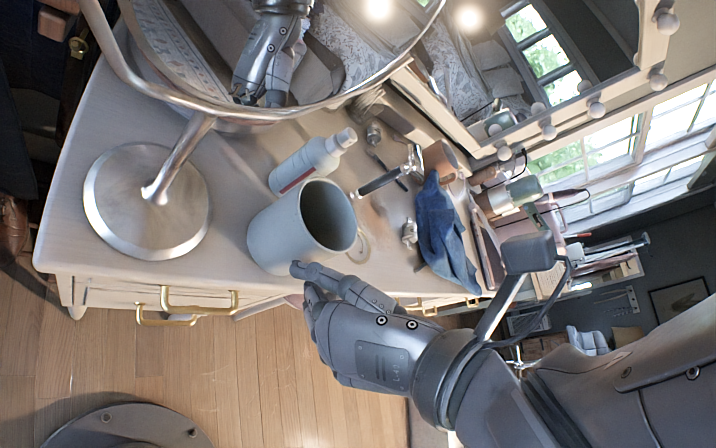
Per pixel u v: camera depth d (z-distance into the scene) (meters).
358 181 0.517
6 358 0.509
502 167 0.993
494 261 0.982
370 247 0.477
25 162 0.345
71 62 0.293
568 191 0.938
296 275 0.259
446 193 0.677
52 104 0.549
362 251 0.456
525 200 0.900
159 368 0.781
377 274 0.471
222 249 0.292
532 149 1.028
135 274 0.223
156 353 0.790
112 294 0.343
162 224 0.240
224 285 0.284
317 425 1.107
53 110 0.565
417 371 0.167
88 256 0.198
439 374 0.154
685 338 0.056
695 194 1.858
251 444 0.893
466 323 2.441
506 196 0.918
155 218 0.236
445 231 0.591
